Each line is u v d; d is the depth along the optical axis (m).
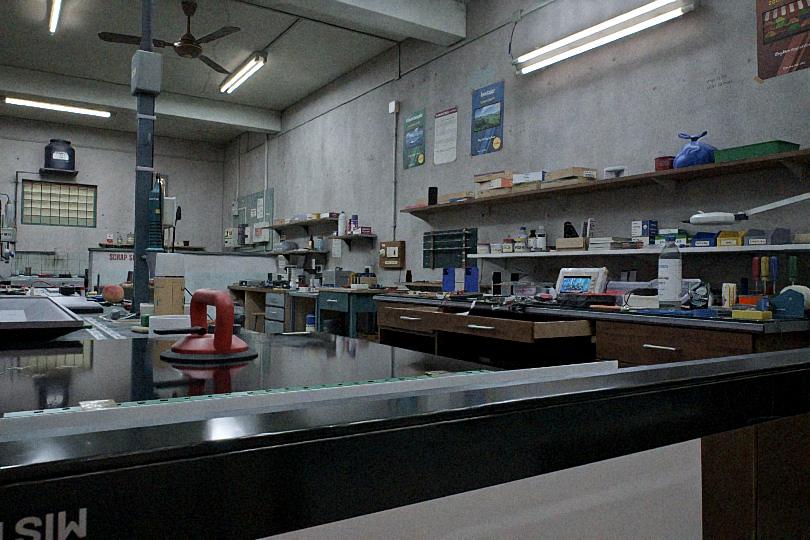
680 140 3.004
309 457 0.144
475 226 4.316
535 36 3.858
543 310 2.439
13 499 0.112
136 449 0.124
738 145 2.762
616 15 3.340
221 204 9.443
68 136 8.308
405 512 0.323
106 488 0.121
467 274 3.264
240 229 8.352
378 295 3.556
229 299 0.723
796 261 2.228
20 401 0.476
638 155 3.205
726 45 2.818
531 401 0.184
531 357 2.936
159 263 1.228
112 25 4.945
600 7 3.433
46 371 0.618
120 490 0.122
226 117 7.110
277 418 0.152
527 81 3.910
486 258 3.966
